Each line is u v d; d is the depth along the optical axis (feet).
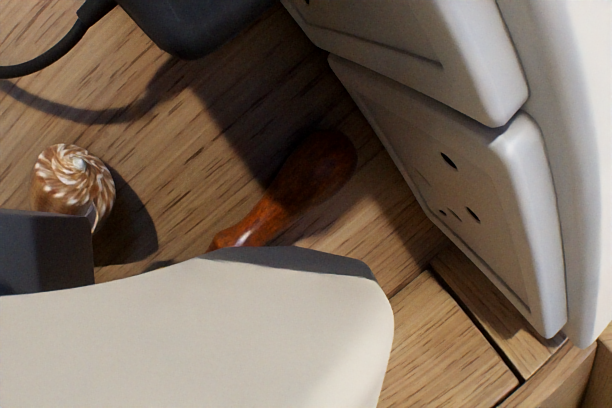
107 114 0.451
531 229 0.208
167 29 0.174
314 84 0.480
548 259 0.224
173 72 0.447
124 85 0.442
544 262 0.224
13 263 0.238
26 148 0.446
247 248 0.222
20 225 0.243
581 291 0.225
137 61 0.435
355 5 0.240
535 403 0.334
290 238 0.557
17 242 0.241
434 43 0.174
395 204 0.569
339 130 0.508
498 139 0.189
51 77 0.422
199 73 0.452
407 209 0.577
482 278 0.532
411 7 0.168
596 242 0.186
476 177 0.255
